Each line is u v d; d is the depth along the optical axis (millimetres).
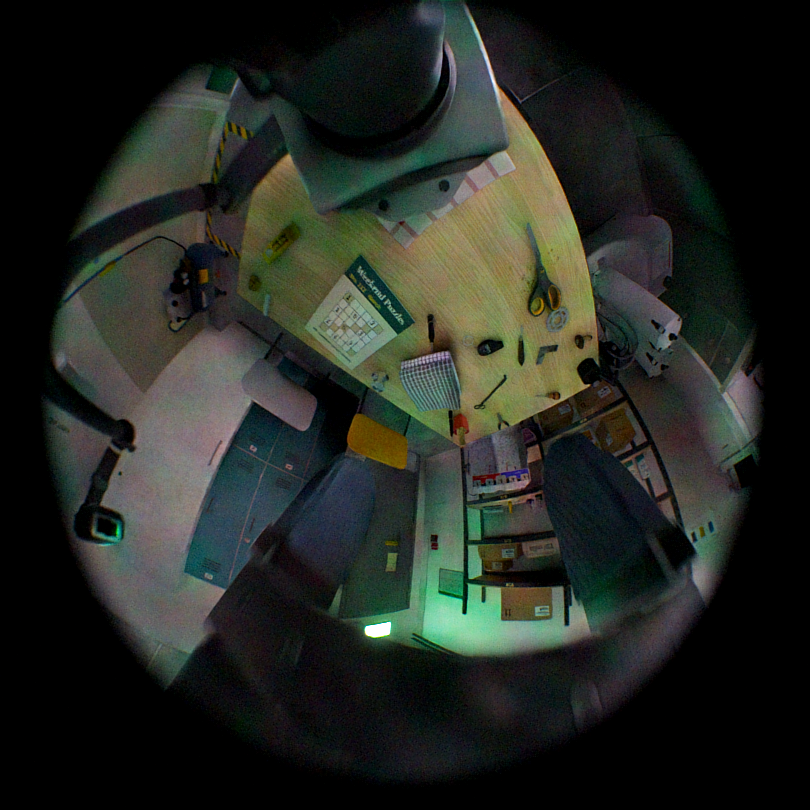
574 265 239
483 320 381
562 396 520
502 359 452
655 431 642
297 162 91
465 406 620
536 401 557
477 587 1279
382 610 1297
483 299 345
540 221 207
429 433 2294
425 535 2145
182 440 625
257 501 850
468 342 431
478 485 1135
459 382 537
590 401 1076
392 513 2041
